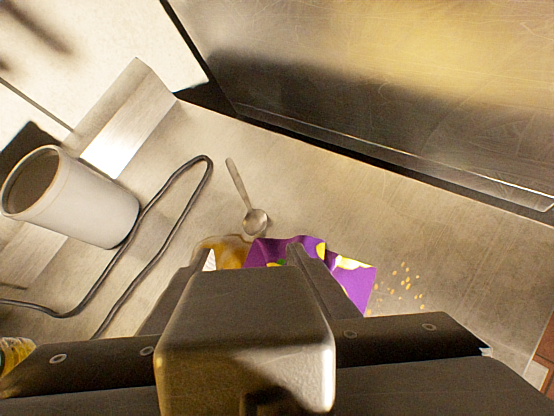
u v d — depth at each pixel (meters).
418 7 0.273
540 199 0.393
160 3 0.574
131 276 0.482
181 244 0.472
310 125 0.570
